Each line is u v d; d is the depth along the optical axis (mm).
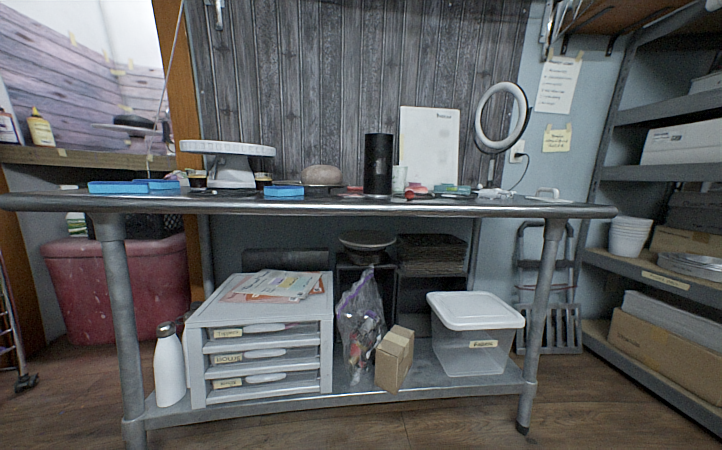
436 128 1234
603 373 1322
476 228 1276
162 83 1847
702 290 1035
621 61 1312
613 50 1296
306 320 797
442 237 1263
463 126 1271
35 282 1344
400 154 1216
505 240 1435
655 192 1486
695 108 1062
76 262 1281
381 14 1129
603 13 1109
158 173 1958
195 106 1098
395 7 1130
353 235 1124
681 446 1024
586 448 968
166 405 810
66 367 1264
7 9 1312
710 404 1071
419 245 1045
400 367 864
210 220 1215
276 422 989
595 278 1559
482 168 1328
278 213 647
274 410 836
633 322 1265
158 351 781
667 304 1185
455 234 1390
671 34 1277
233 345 780
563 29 1215
